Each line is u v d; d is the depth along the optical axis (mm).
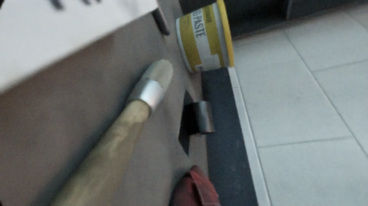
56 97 70
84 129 80
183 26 303
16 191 51
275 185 331
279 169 345
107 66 106
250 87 487
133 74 135
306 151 347
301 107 404
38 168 59
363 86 385
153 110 112
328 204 290
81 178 59
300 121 386
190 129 247
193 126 243
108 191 62
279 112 415
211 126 246
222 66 342
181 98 257
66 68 77
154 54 186
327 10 511
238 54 584
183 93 274
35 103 62
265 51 550
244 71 530
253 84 490
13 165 52
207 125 242
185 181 165
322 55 469
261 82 485
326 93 403
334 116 368
